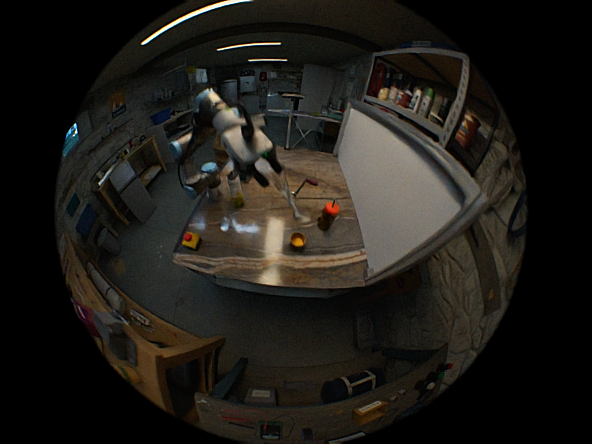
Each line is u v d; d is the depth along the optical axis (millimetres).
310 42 1194
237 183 639
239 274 533
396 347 581
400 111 479
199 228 643
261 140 312
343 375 523
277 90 4266
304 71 2431
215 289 1035
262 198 822
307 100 3086
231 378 338
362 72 1309
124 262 873
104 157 716
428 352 252
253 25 578
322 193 907
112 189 1044
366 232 683
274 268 571
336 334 881
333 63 2393
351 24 409
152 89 1145
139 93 887
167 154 2068
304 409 137
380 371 411
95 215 586
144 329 428
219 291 1032
